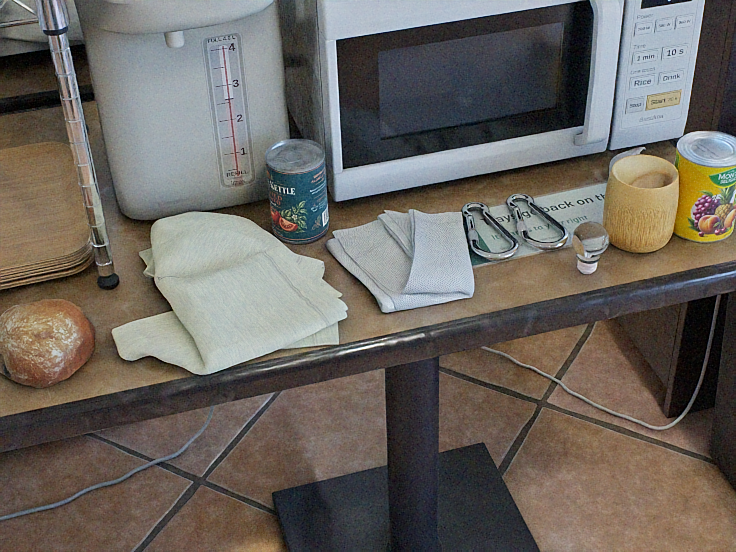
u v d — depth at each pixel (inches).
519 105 59.14
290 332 47.13
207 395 46.17
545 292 49.68
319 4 48.92
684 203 51.45
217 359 45.77
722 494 77.57
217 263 50.05
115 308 49.71
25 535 76.61
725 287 51.01
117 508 78.21
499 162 55.58
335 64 49.97
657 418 83.34
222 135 52.65
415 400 63.40
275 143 52.28
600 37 51.36
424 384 62.88
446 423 83.59
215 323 46.70
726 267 50.72
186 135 52.16
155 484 79.82
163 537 76.11
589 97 53.38
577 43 53.11
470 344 48.63
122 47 48.94
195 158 52.97
